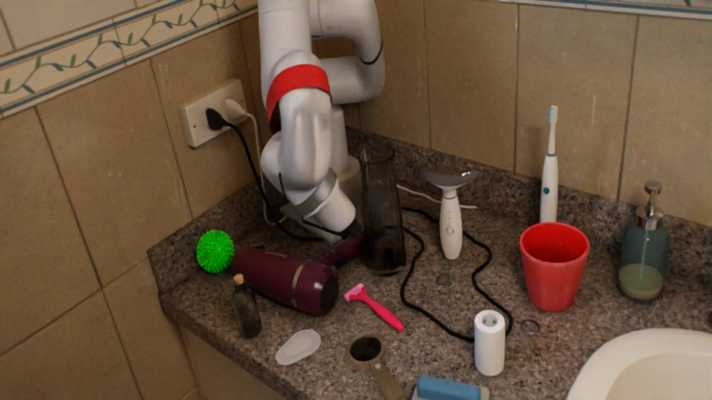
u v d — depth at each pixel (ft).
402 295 3.371
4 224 2.903
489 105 3.716
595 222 3.480
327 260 3.520
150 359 3.770
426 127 4.129
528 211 3.765
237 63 3.802
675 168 3.113
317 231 3.970
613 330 2.998
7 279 2.971
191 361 3.995
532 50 3.376
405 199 4.234
